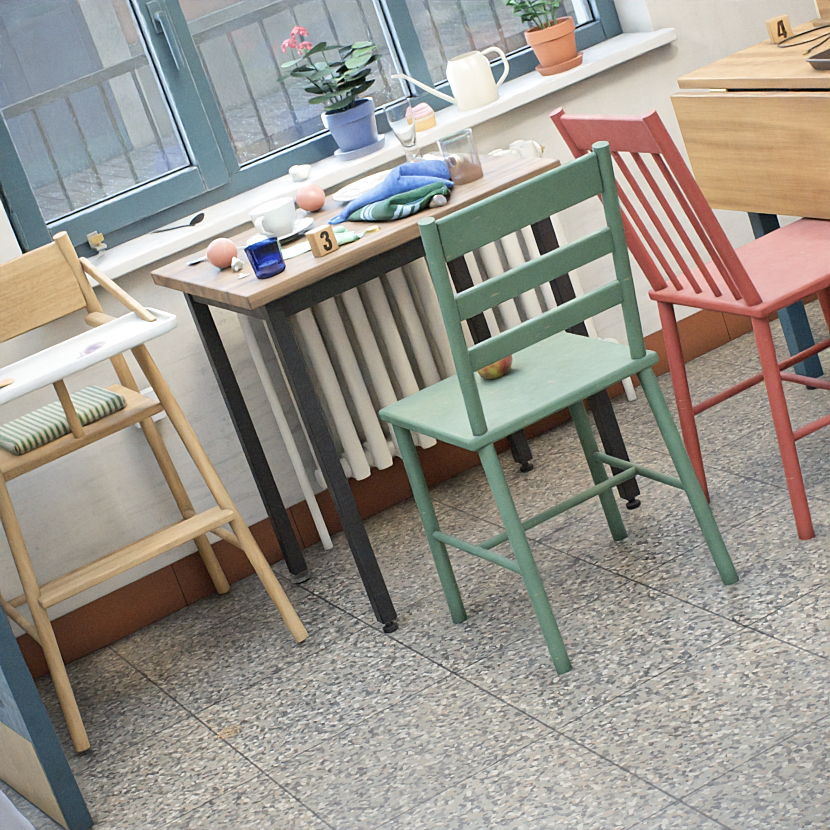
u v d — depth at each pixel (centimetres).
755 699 353.3
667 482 403.6
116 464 475.0
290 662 434.3
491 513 476.8
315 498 495.3
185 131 484.6
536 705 378.3
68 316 466.3
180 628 473.6
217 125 489.7
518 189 365.8
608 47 516.9
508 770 358.6
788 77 429.2
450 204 421.8
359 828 356.8
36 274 446.3
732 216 531.8
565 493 473.2
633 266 522.2
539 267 373.4
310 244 416.3
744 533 419.4
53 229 475.0
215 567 480.5
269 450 489.5
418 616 434.7
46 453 423.8
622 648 388.6
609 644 392.0
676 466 395.0
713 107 453.3
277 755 394.5
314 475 494.8
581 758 354.1
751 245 436.1
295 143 501.0
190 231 470.7
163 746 415.7
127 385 460.8
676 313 528.8
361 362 490.2
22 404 464.6
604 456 426.4
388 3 502.9
